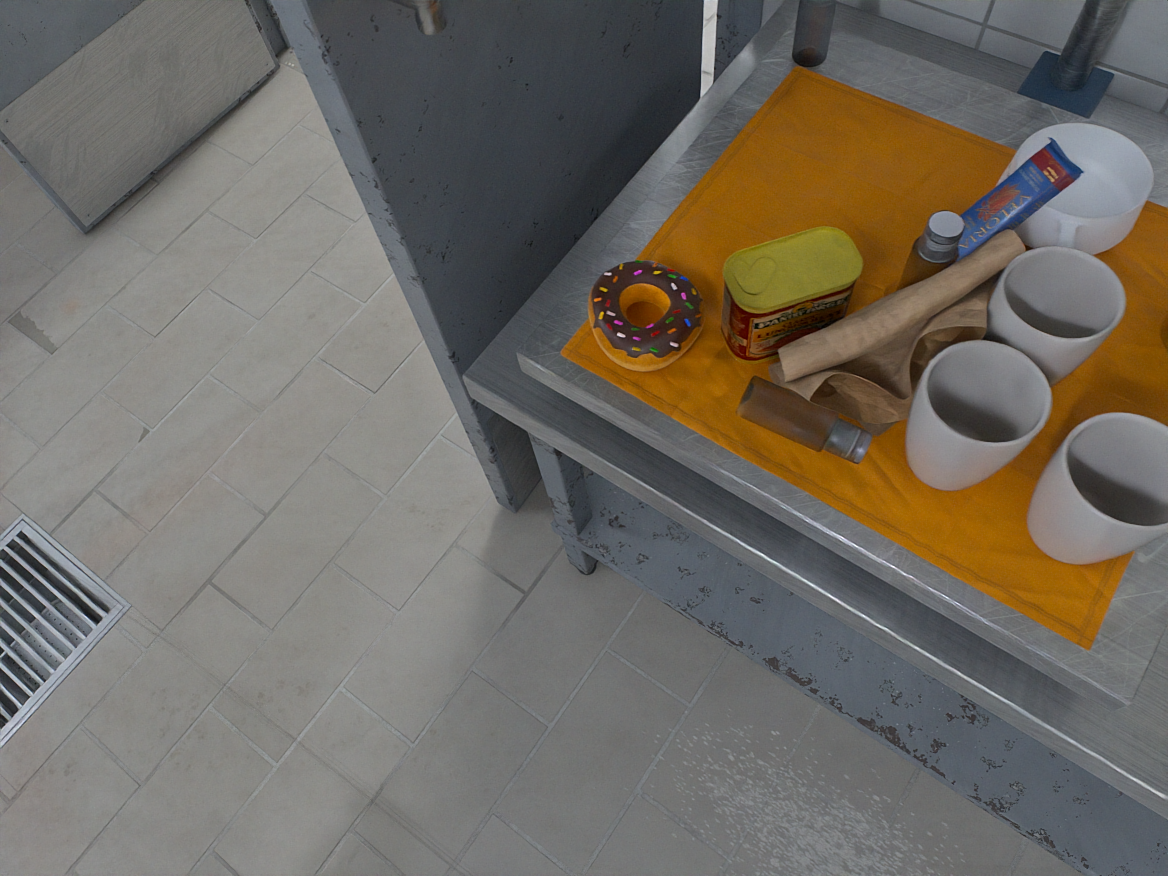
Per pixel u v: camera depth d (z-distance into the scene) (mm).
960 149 808
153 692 1382
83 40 1625
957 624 696
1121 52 893
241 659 1392
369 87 704
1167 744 642
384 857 1241
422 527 1461
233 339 1678
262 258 1762
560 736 1289
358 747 1312
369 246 1747
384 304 1678
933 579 635
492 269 1004
